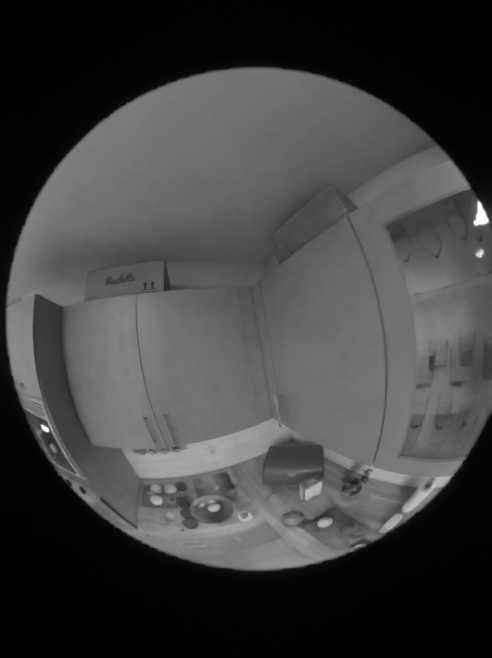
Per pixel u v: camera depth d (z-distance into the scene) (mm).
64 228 210
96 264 610
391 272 236
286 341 598
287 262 541
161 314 597
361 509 195
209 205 559
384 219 216
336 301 382
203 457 795
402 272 215
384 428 237
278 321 633
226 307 734
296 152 322
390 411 234
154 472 584
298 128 211
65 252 331
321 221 419
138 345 533
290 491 531
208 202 539
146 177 296
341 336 377
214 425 606
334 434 384
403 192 145
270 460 741
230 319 733
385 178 318
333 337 401
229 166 373
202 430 577
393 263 228
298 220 503
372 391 289
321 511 302
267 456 780
